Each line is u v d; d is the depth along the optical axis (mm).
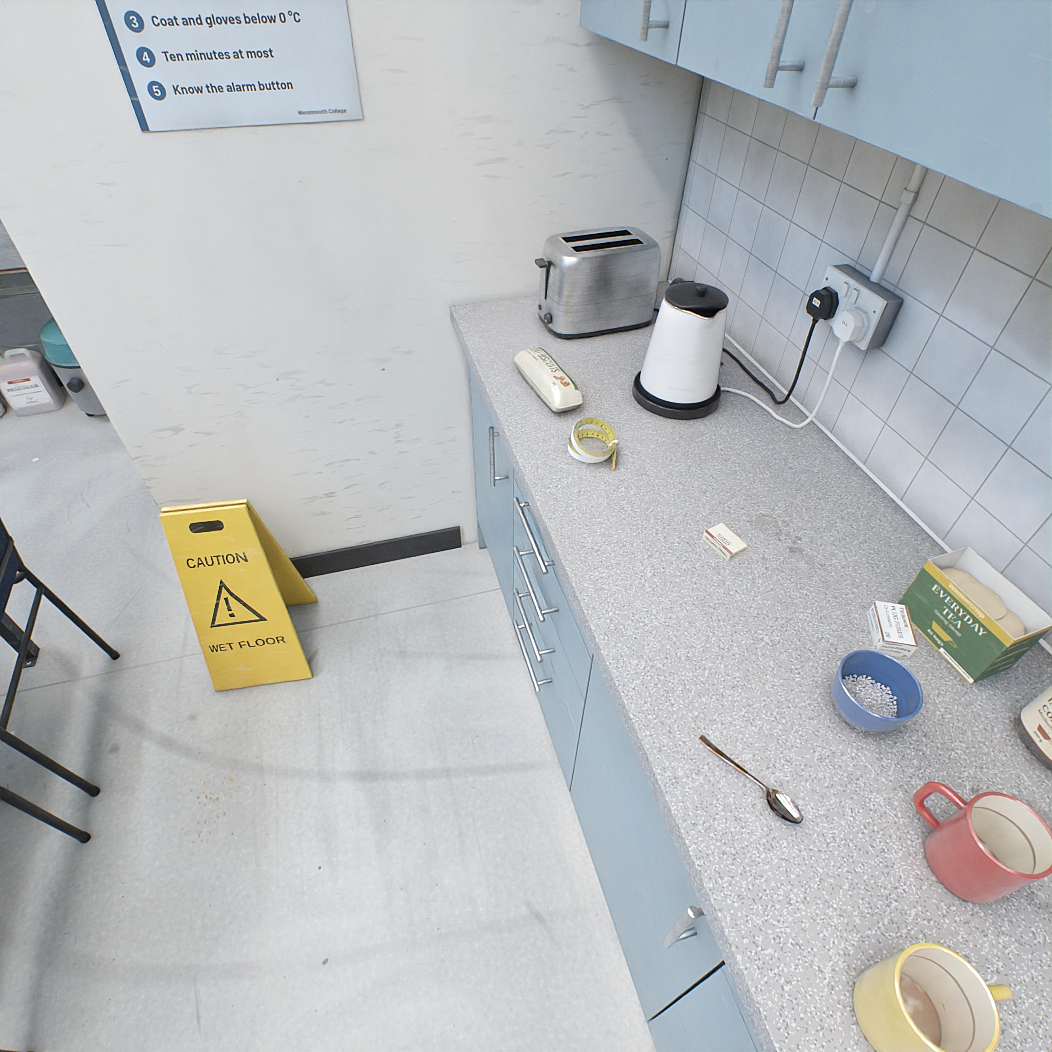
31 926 1371
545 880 1463
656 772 733
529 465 1129
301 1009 1280
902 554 989
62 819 1535
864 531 1024
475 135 1338
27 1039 1232
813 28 669
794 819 692
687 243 1571
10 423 2688
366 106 1246
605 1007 1293
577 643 1126
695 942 821
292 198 1322
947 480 973
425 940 1373
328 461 1815
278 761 1654
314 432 1734
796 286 1220
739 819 696
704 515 1044
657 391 1228
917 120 574
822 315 1078
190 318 1431
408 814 1564
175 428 1608
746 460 1151
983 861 590
